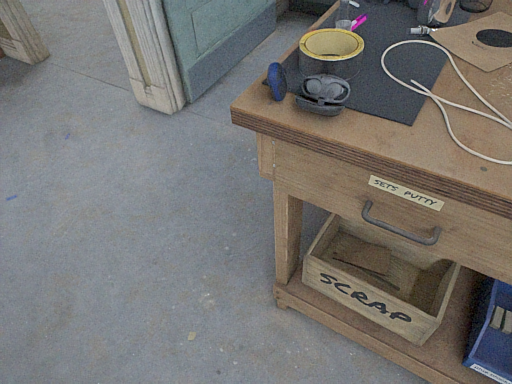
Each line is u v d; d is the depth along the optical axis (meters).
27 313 1.352
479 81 0.614
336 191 0.639
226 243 1.490
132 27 1.768
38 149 1.957
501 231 0.512
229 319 1.285
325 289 1.062
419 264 1.105
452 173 0.488
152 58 1.826
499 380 0.898
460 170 0.490
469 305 1.040
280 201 0.828
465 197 0.494
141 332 1.277
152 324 1.293
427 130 0.545
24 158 1.917
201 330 1.267
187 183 1.720
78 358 1.234
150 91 2.025
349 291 0.990
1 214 1.676
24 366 1.230
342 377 1.142
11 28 2.374
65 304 1.365
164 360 1.211
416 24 0.747
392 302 0.905
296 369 1.166
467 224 0.535
